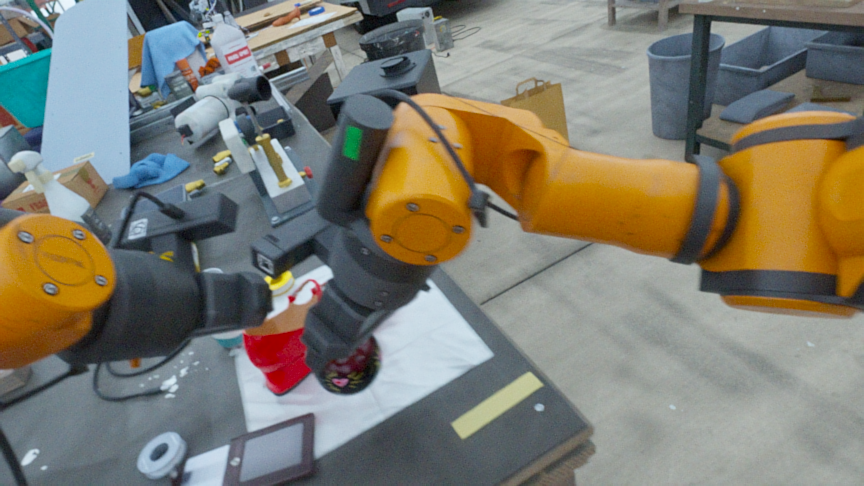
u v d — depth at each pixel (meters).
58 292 0.275
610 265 1.983
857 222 0.268
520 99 2.636
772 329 1.562
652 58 2.421
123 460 0.617
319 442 0.560
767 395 1.399
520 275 2.076
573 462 0.508
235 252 0.971
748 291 0.317
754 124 0.333
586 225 0.333
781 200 0.310
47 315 0.274
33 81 1.911
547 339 1.766
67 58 1.893
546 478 0.499
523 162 0.370
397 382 0.600
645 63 3.532
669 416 1.424
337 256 0.393
